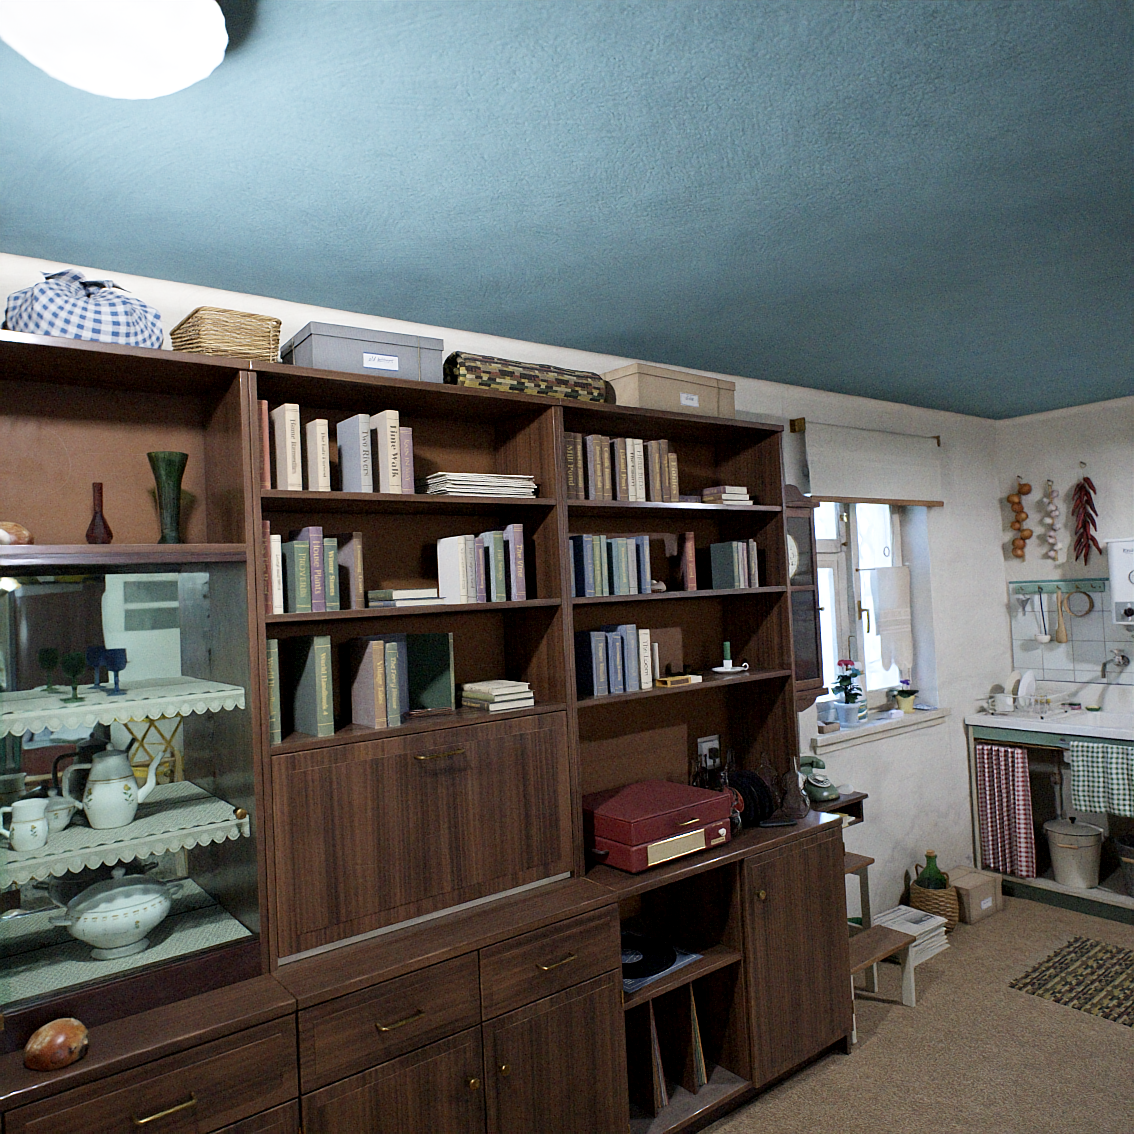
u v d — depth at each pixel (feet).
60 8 3.272
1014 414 14.714
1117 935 12.059
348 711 7.644
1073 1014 9.996
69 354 5.675
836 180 5.700
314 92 4.434
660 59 4.296
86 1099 4.965
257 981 6.008
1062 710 14.251
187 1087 5.288
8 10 3.325
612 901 7.393
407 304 7.715
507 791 7.428
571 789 7.853
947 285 7.902
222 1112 5.407
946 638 13.978
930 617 13.800
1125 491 13.759
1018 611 15.089
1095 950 11.590
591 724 9.307
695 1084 8.234
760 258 7.018
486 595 7.811
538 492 8.164
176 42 3.519
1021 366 11.226
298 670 6.909
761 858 8.592
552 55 4.222
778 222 6.327
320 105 4.553
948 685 13.937
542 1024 6.894
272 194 5.518
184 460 6.919
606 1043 7.276
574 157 5.230
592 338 9.040
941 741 13.718
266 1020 5.592
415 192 5.584
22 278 6.378
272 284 7.074
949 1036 9.652
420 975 6.278
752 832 8.993
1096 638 14.111
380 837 6.697
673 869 7.946
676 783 9.163
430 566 8.220
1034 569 14.886
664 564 10.100
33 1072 4.954
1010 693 14.292
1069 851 13.048
